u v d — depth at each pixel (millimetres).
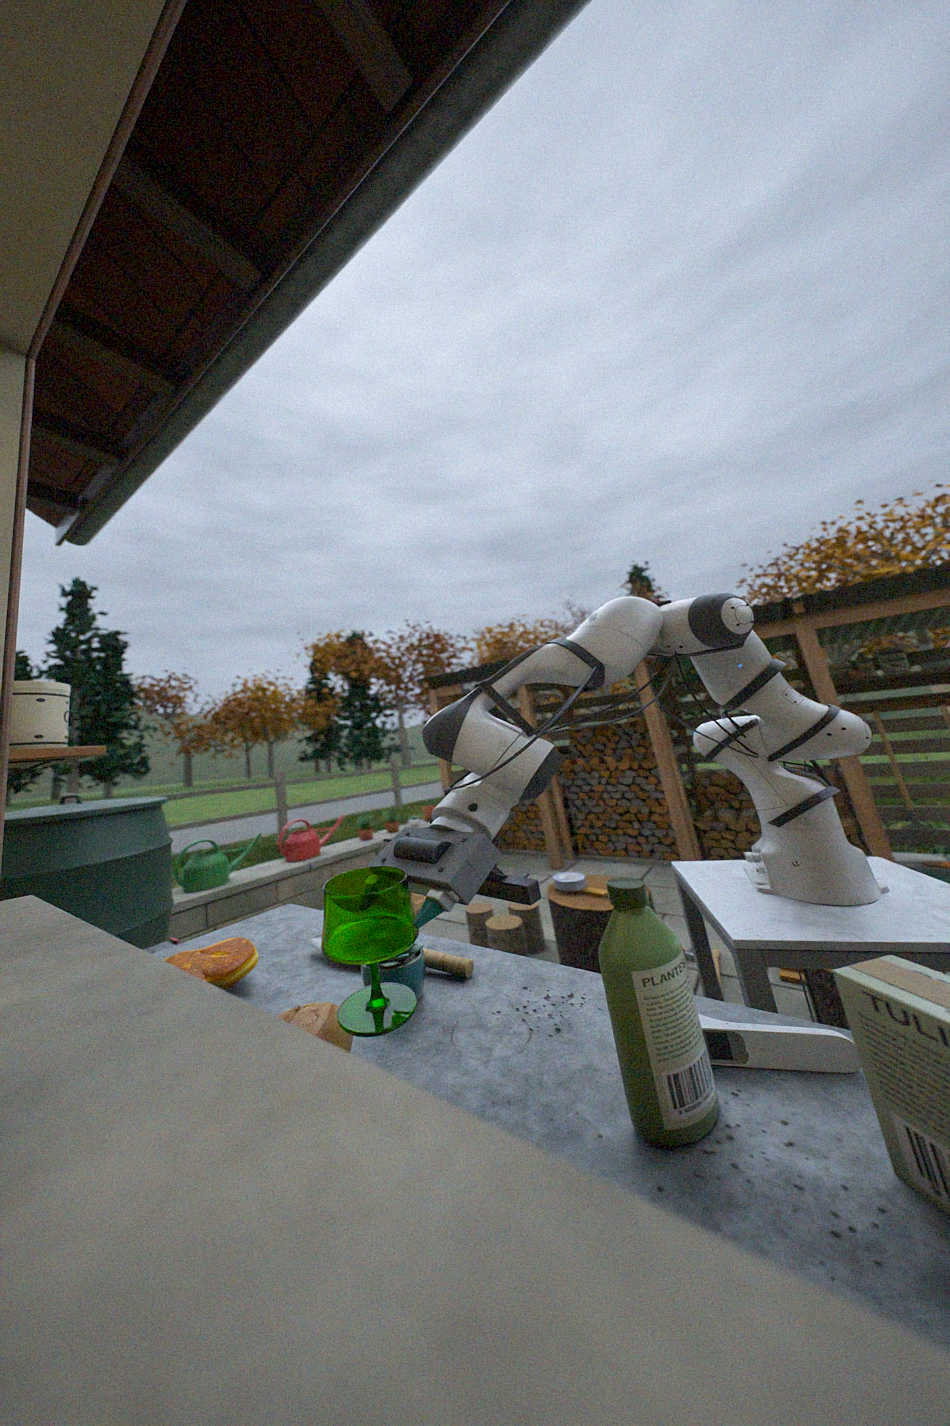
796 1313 100
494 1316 103
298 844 2586
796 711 691
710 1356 94
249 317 1449
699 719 3619
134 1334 104
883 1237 261
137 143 1048
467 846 469
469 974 599
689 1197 293
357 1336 101
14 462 656
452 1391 91
